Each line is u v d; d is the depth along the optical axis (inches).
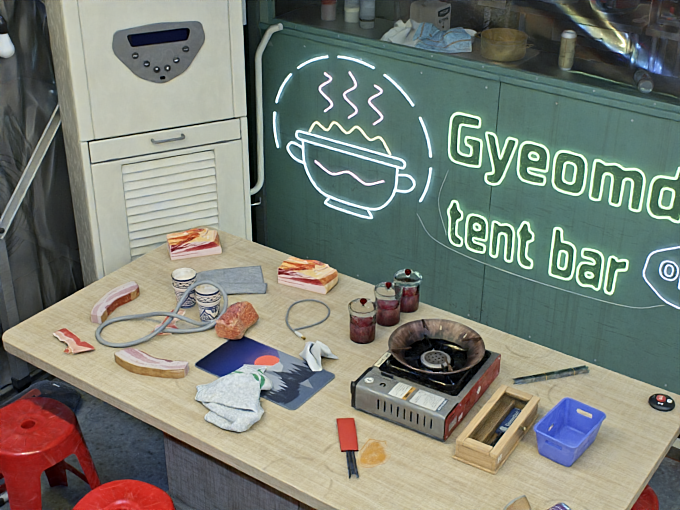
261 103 165.95
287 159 170.80
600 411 105.27
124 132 138.64
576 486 100.22
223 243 143.93
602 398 112.75
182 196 147.04
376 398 107.80
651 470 102.60
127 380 115.22
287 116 166.92
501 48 144.15
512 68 140.14
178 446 131.17
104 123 136.85
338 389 113.95
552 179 141.99
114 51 132.72
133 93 136.69
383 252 166.53
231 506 129.55
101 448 149.76
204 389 112.44
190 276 129.10
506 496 98.92
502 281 154.70
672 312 139.79
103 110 135.98
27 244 187.38
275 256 140.69
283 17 164.53
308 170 169.00
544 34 265.52
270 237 180.86
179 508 135.43
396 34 152.00
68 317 126.73
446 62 144.96
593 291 145.90
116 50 132.78
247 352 120.02
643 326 143.38
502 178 146.77
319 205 170.73
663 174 132.47
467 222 153.66
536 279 150.88
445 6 205.61
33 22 228.72
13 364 157.73
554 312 151.36
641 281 140.69
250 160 176.16
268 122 169.95
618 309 144.66
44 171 185.72
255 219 181.39
